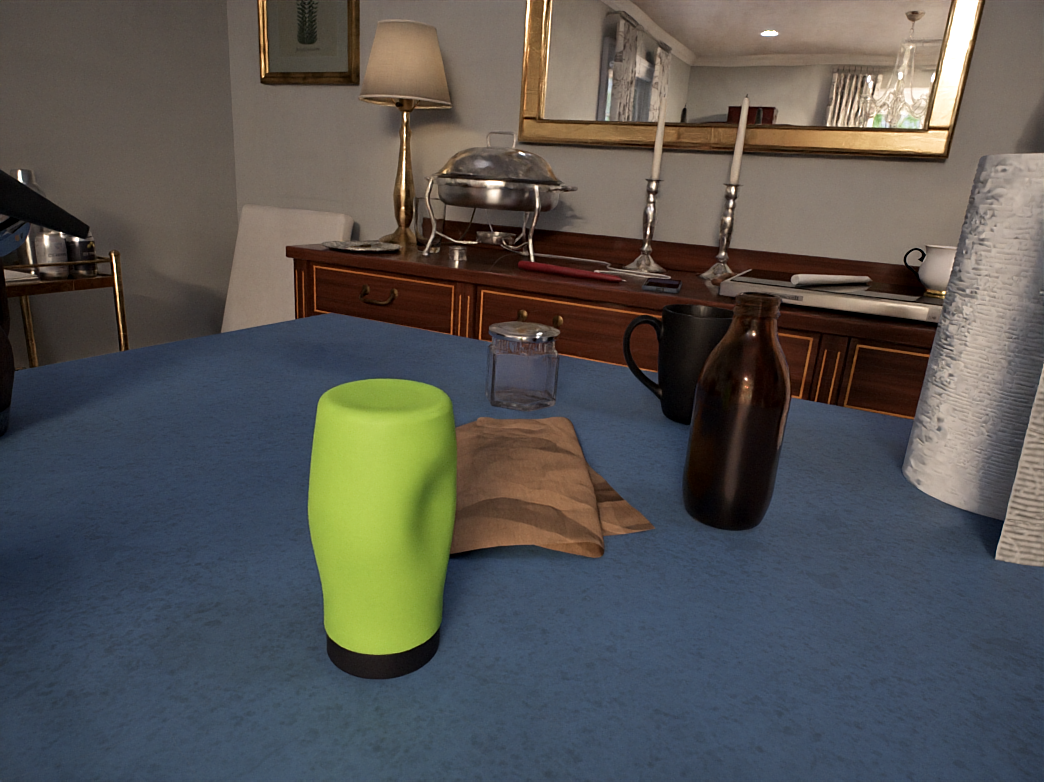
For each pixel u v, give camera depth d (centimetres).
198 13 223.0
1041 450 47.2
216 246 246.0
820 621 40.7
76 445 58.1
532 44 184.5
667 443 67.9
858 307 123.7
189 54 222.9
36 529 44.8
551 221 196.8
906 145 151.9
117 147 208.0
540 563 44.9
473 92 198.5
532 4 182.0
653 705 33.1
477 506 48.9
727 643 38.1
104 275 168.4
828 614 41.4
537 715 32.0
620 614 40.1
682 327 69.6
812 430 74.8
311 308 179.9
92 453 56.7
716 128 168.6
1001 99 144.9
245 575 41.4
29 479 51.5
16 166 185.0
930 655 38.3
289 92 228.1
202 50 226.7
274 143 236.0
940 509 57.1
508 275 149.1
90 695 31.4
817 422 77.6
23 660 33.3
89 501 48.9
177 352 88.1
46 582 39.4
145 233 221.2
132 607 37.7
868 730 32.5
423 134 209.0
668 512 53.3
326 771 28.3
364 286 169.9
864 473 63.7
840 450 69.3
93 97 199.2
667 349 71.6
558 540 45.2
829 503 56.8
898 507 57.0
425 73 178.9
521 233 197.5
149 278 225.4
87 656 33.8
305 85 224.5
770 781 29.3
